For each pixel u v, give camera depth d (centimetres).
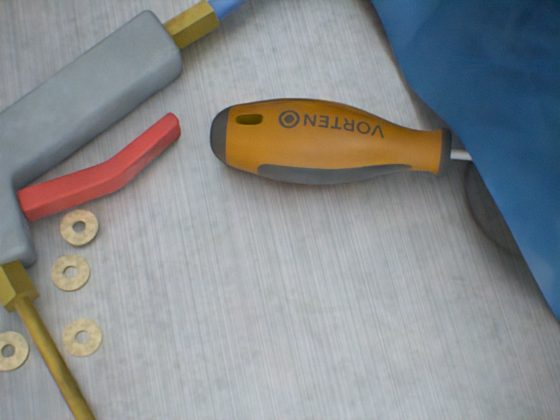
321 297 35.6
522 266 36.3
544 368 34.6
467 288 35.9
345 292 35.7
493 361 34.7
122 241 36.4
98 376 34.2
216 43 40.2
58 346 34.6
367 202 37.3
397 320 35.3
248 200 37.2
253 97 39.2
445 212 37.1
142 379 34.2
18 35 40.2
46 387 34.0
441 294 35.7
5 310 35.2
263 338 34.9
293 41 40.3
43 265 35.9
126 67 37.4
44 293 35.5
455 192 37.5
